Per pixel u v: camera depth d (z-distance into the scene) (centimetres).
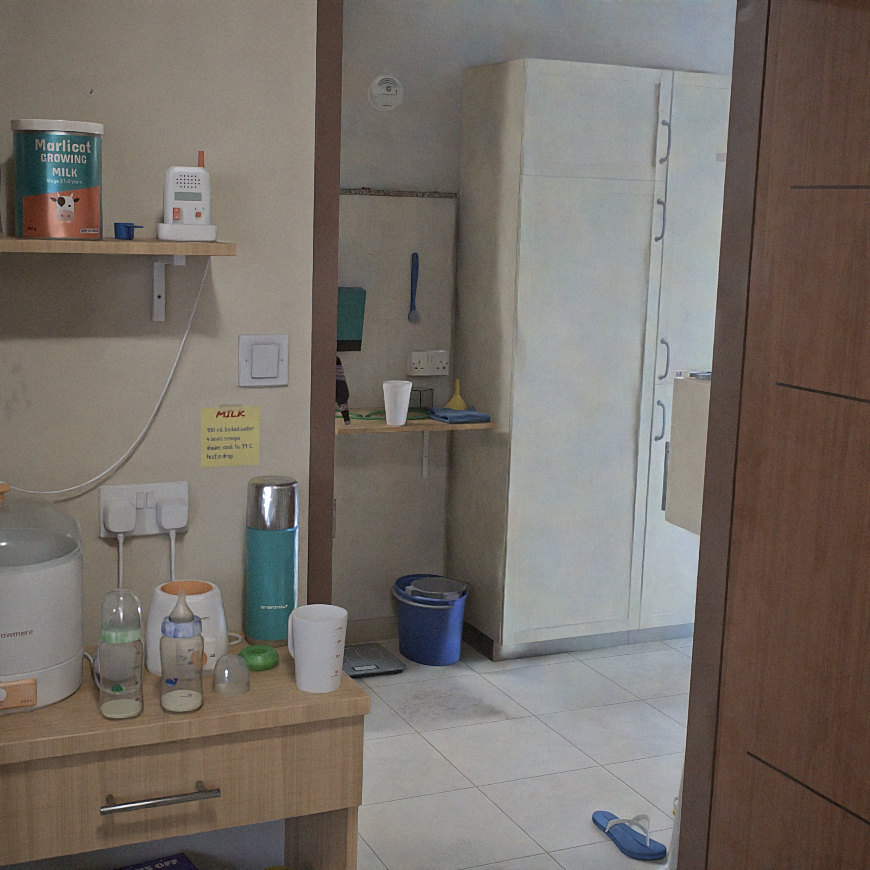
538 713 414.3
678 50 497.0
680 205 453.7
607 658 467.9
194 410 215.7
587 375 449.8
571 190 434.3
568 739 394.6
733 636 266.0
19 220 186.6
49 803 180.5
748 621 261.6
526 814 344.5
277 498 211.4
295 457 224.4
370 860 317.5
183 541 218.7
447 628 451.0
